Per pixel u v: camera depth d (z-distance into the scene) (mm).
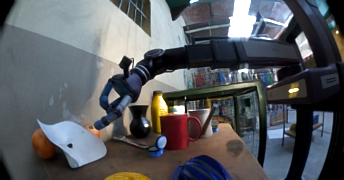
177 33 2155
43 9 116
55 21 192
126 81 245
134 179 102
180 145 282
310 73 114
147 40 881
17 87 90
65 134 192
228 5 3748
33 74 149
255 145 1528
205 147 270
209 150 245
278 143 1214
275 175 591
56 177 82
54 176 82
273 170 687
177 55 316
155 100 555
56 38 217
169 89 1230
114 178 96
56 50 227
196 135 361
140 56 758
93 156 206
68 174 109
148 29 977
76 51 310
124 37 599
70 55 286
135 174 114
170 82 1293
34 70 152
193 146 293
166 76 1197
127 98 240
